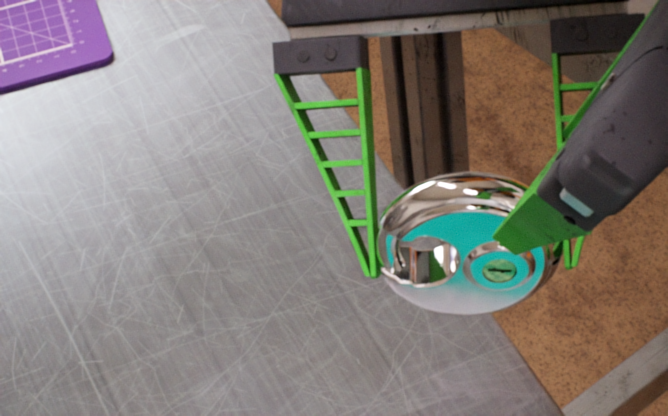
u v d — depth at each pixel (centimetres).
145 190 84.6
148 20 94.4
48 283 80.7
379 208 81.9
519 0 58.9
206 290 79.3
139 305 79.1
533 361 175.1
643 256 183.9
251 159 85.4
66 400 75.5
